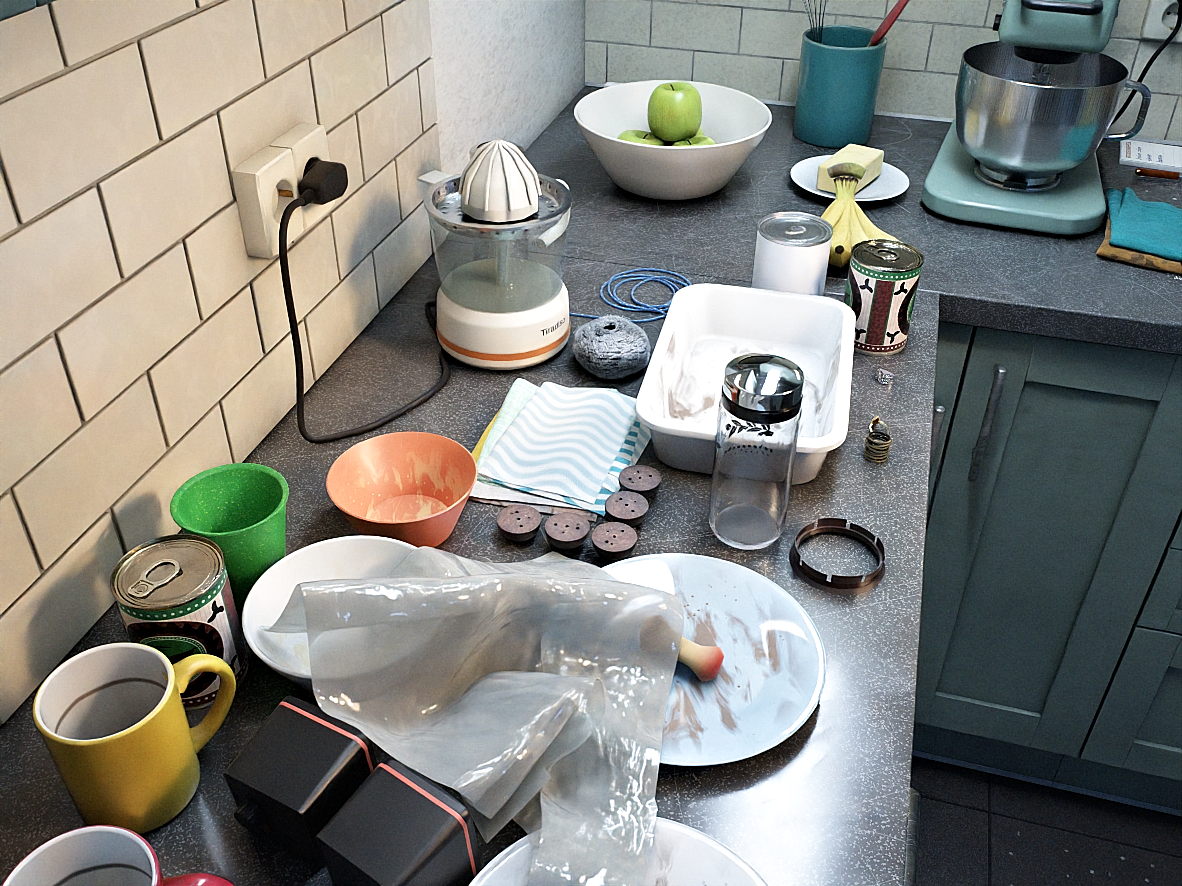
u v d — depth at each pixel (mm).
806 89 1644
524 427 1025
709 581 871
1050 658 1591
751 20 1770
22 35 674
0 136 671
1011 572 1525
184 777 699
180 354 889
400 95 1198
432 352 1177
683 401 1090
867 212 1479
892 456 1029
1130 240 1352
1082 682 1589
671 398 1082
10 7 257
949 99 1752
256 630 765
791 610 839
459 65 1363
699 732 755
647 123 1600
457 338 1127
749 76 1822
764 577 866
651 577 874
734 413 846
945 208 1445
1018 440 1406
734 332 1185
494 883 652
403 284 1293
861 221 1358
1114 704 1596
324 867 678
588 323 1136
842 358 1057
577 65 1852
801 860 684
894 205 1498
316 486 987
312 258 1072
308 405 1093
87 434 796
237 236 939
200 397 927
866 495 981
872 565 906
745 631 836
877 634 842
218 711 730
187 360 900
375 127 1154
